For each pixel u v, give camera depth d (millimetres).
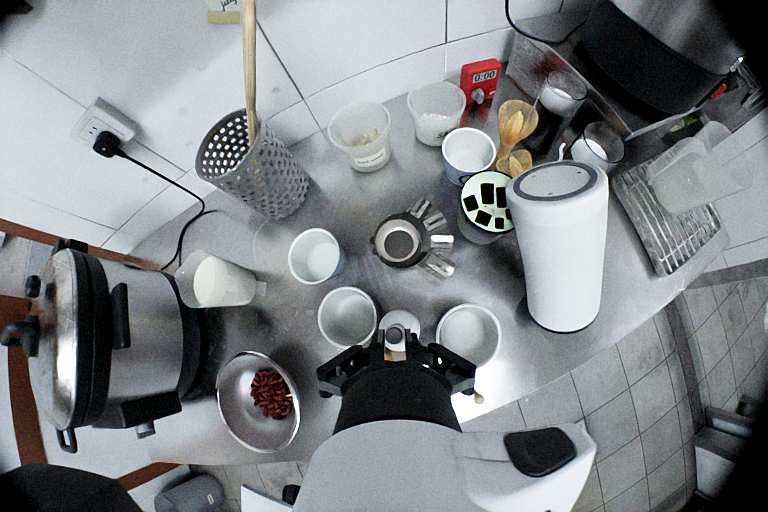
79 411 185
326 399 356
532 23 305
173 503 773
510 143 332
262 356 330
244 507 366
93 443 654
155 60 235
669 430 615
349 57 362
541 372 294
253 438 316
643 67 178
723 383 537
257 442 309
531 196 200
